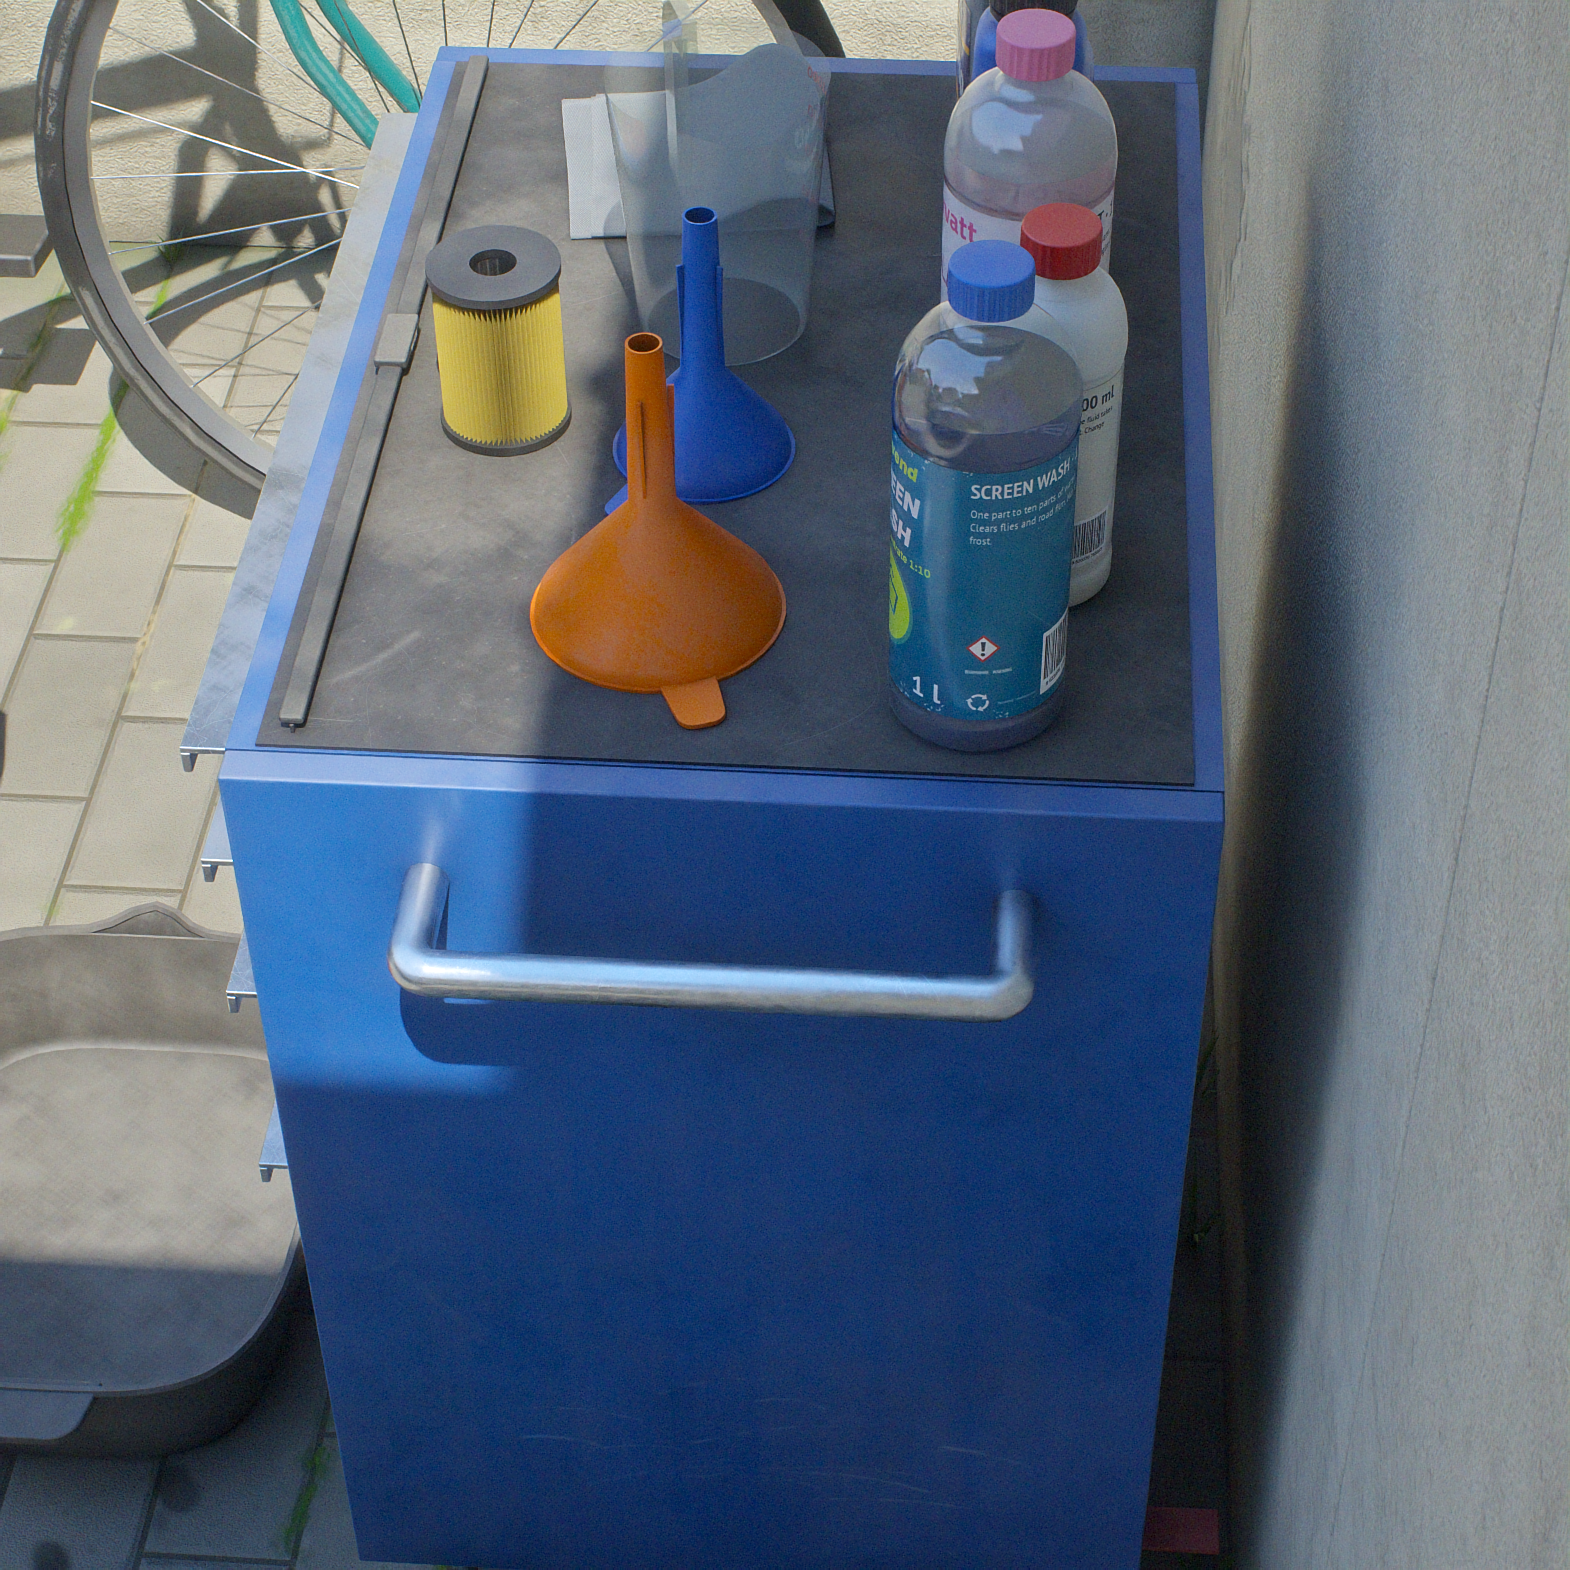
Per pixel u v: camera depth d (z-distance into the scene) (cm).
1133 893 146.1
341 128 305.0
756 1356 172.1
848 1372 172.4
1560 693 99.4
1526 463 107.8
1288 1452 171.2
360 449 161.6
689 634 148.9
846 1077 156.2
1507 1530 102.5
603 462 162.3
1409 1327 126.9
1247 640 222.1
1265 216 222.3
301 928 151.8
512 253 159.2
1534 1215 100.0
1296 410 192.6
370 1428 179.2
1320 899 167.1
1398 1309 130.4
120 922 231.4
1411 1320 126.4
